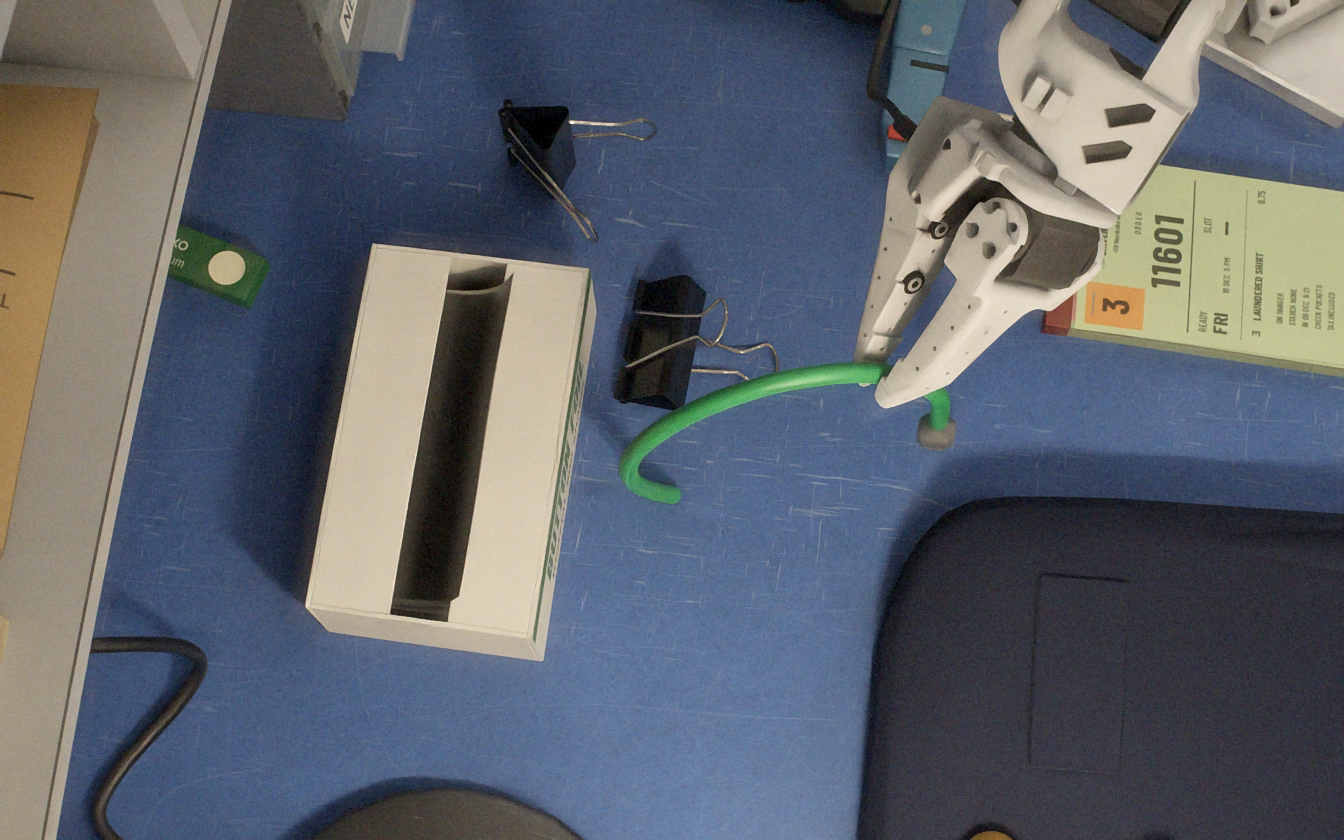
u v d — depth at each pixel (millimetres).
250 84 821
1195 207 828
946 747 735
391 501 752
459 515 755
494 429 760
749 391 667
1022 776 731
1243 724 735
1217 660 742
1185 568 752
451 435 772
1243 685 739
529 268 778
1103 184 616
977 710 738
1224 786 729
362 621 753
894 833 730
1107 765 729
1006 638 745
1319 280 819
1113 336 815
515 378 765
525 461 756
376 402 763
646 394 798
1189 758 732
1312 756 732
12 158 598
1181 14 598
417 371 766
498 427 760
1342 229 825
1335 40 845
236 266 820
